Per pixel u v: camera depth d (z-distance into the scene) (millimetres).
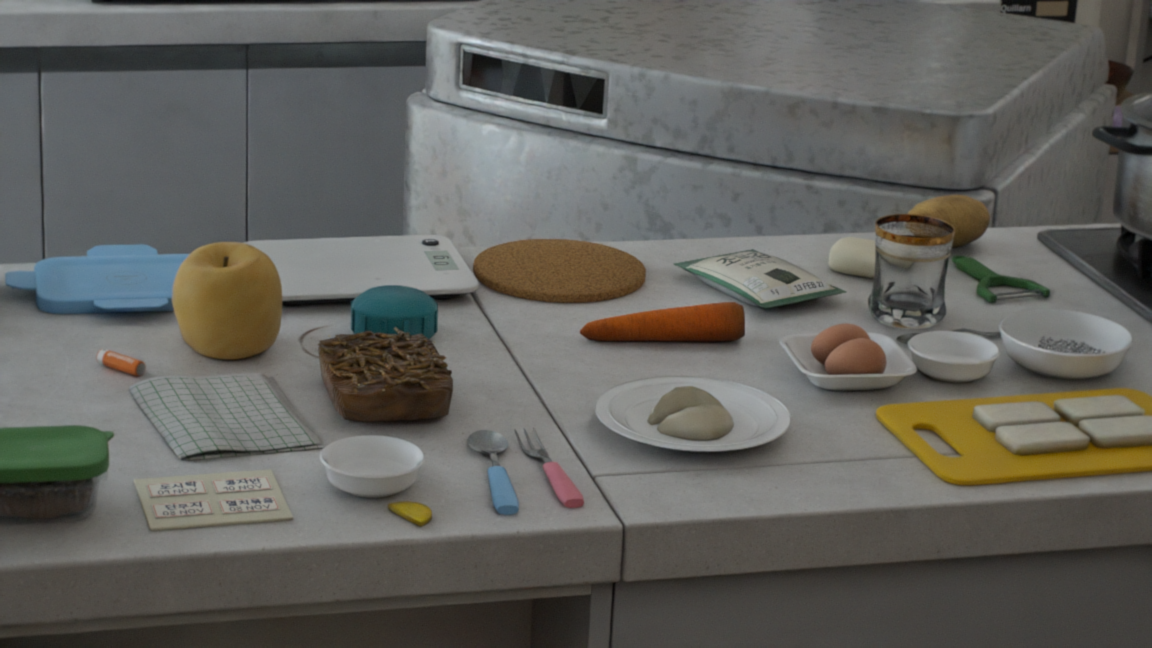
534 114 3007
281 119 3677
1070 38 3172
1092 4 4255
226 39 3595
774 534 2026
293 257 2510
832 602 2087
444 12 3664
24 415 2139
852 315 2483
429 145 3071
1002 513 2076
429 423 2167
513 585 1981
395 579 1952
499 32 3052
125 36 3556
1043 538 2095
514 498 2007
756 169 2880
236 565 1913
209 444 2077
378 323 2326
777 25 3160
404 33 3659
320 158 3713
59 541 1910
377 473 2041
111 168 3638
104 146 3624
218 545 1917
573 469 2088
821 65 2976
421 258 2526
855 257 2586
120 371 2246
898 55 3042
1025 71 2998
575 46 3005
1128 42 4740
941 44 3107
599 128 2967
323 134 3702
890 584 2095
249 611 1952
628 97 2937
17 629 1907
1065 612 2151
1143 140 2568
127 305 2362
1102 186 3367
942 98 2858
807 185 2848
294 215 3734
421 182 3094
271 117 3673
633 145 2949
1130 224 2605
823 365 2327
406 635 2200
